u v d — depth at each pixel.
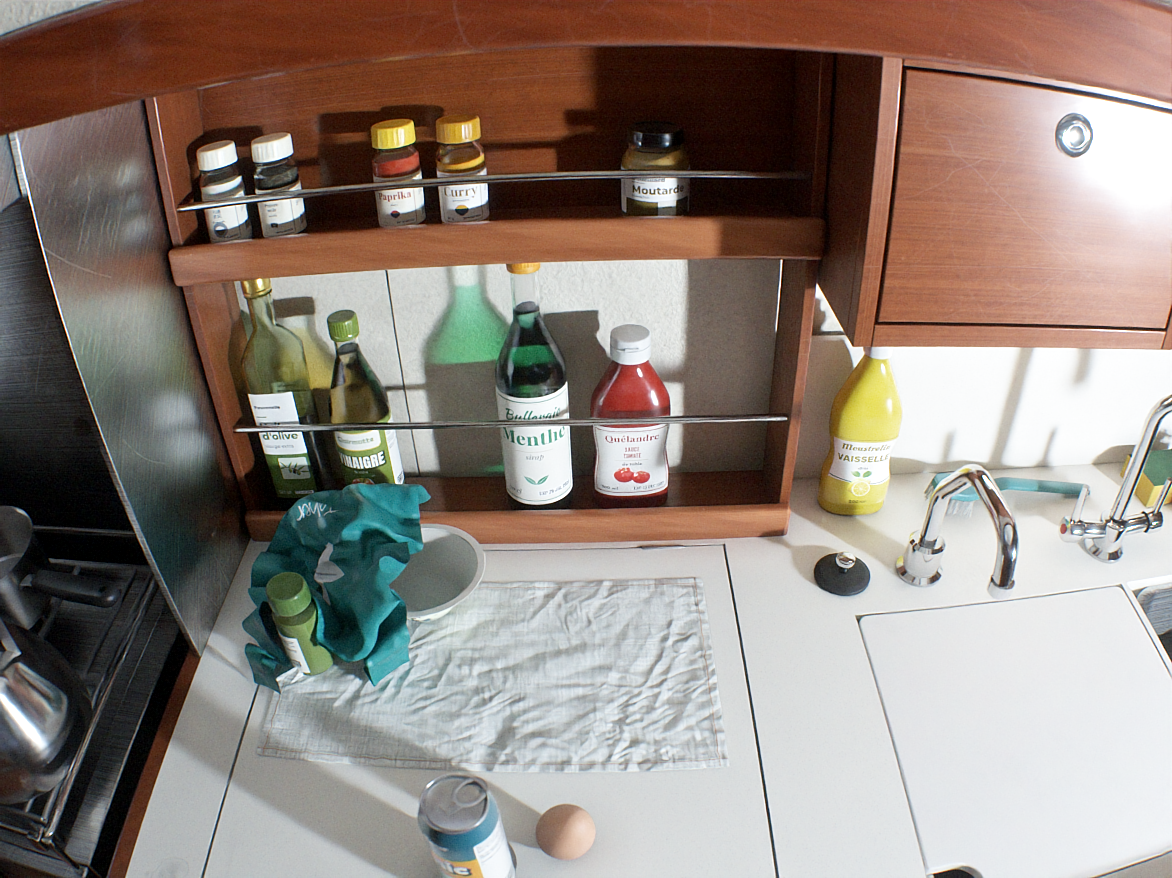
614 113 0.716
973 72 0.503
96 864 0.541
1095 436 0.918
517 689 0.701
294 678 0.696
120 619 0.802
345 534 0.747
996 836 0.541
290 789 0.603
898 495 0.911
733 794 0.604
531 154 0.737
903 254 0.584
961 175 0.547
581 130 0.725
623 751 0.644
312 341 0.863
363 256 0.682
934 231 0.573
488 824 0.461
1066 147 0.526
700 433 0.935
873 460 0.843
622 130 0.725
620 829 0.582
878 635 0.738
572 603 0.789
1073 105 0.510
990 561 0.810
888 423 0.815
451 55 0.682
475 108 0.711
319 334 0.858
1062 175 0.542
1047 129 0.523
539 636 0.754
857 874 0.532
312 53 0.374
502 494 0.923
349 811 0.589
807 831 0.569
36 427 0.903
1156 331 0.617
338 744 0.645
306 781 0.611
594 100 0.709
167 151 0.639
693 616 0.771
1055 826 0.537
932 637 0.730
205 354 0.749
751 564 0.829
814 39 0.374
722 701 0.685
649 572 0.824
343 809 0.590
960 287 0.598
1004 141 0.530
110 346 0.585
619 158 0.740
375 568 0.675
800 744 0.641
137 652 0.764
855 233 0.602
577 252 0.685
